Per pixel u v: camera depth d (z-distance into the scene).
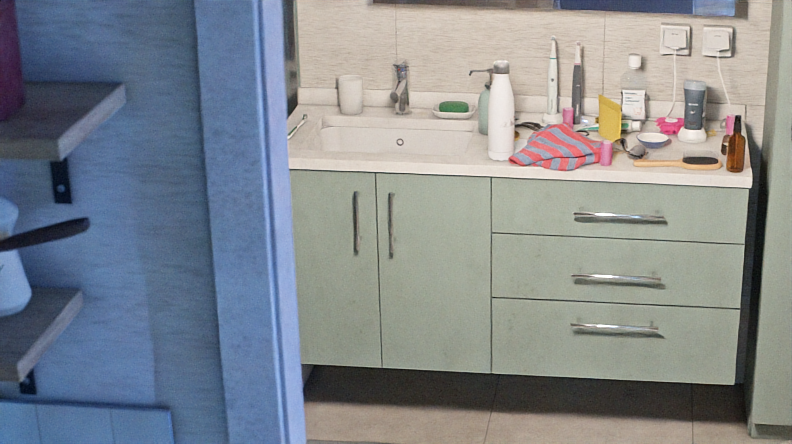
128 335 1.785
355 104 4.240
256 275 1.727
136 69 1.644
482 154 3.965
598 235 3.962
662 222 3.937
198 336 1.780
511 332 4.096
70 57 1.642
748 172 3.891
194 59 1.636
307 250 4.027
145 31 1.625
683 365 4.109
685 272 3.993
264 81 1.642
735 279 3.993
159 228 1.724
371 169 3.907
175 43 1.629
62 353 1.801
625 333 4.078
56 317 1.685
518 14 4.203
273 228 1.716
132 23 1.622
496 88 3.842
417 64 4.280
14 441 1.845
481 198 3.937
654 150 4.029
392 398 4.505
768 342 4.143
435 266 4.026
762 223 4.171
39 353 1.636
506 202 3.938
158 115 1.665
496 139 3.888
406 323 4.102
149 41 1.629
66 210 1.721
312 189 3.952
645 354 4.101
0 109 1.508
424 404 4.477
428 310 4.082
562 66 4.260
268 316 1.748
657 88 4.272
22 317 1.682
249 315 1.749
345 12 4.227
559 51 4.242
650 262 3.986
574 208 3.934
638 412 4.467
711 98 4.275
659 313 4.047
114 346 1.793
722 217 3.922
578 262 3.998
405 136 4.249
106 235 1.731
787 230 4.002
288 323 1.800
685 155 3.999
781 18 3.807
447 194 3.937
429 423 4.373
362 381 4.598
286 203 1.761
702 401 4.539
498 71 3.825
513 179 3.910
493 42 4.241
